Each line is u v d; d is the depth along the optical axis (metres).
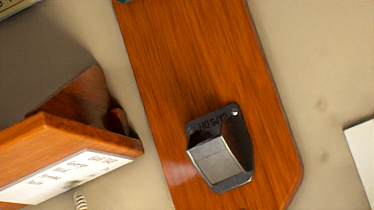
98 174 1.233
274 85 1.168
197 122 1.184
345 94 1.142
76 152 1.145
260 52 1.173
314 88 1.158
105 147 1.159
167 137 1.201
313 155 1.146
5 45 1.339
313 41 1.168
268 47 1.189
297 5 1.183
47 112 1.106
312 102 1.156
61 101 1.144
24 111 1.311
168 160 1.196
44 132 1.056
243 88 1.172
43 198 1.259
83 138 1.110
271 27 1.191
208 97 1.188
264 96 1.160
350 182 1.124
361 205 1.115
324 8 1.169
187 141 1.147
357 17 1.151
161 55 1.222
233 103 1.170
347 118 1.137
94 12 1.292
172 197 1.186
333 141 1.139
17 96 1.319
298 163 1.133
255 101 1.164
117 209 1.234
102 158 1.179
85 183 1.258
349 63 1.146
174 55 1.215
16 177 1.166
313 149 1.147
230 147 1.126
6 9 1.331
